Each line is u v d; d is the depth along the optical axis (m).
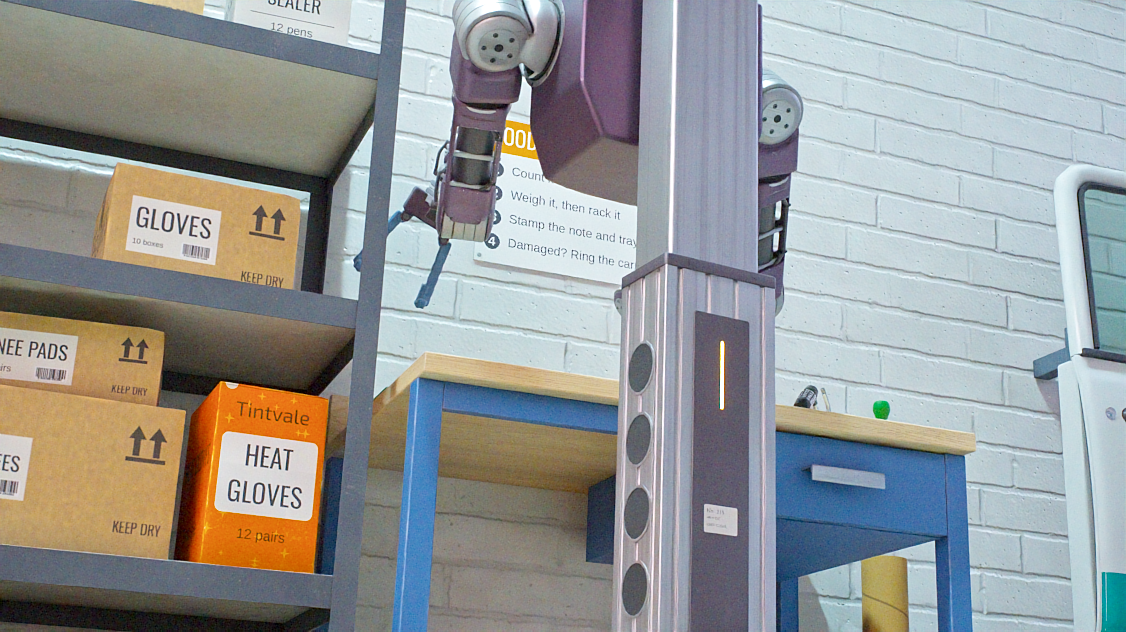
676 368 1.808
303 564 2.144
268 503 2.146
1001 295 3.365
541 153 2.118
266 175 2.767
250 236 2.303
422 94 2.963
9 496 2.038
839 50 3.388
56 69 2.437
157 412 2.152
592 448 2.510
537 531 2.798
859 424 2.366
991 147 3.476
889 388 3.183
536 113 2.110
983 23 3.575
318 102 2.515
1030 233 3.448
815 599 2.976
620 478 1.840
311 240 2.769
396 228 2.863
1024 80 3.573
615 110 2.010
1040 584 3.187
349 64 2.346
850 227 3.262
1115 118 3.650
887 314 3.234
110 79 2.463
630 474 1.819
